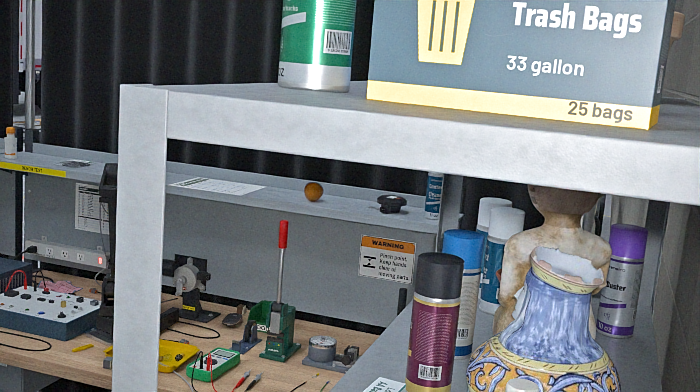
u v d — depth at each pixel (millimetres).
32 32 3306
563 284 1005
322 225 2821
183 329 2757
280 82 700
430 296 1063
